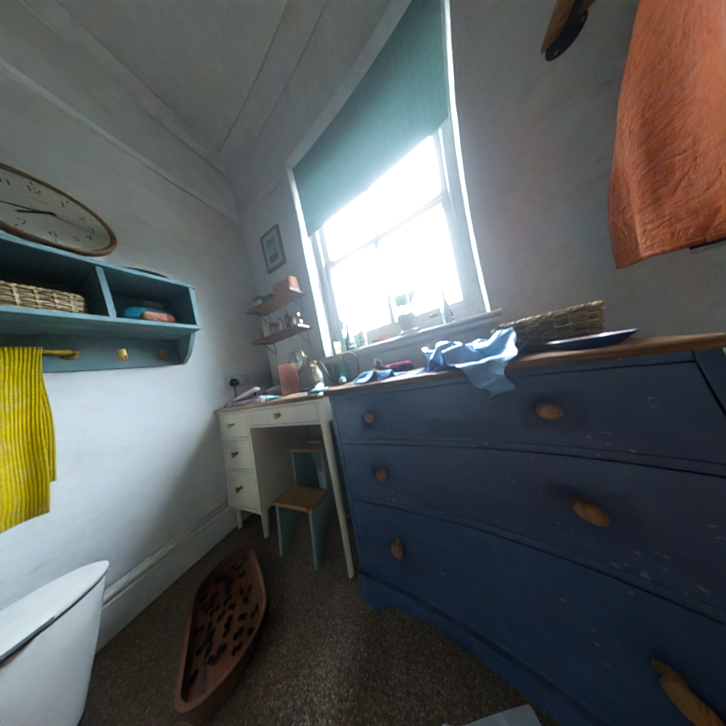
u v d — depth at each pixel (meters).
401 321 1.074
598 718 0.489
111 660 0.865
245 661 0.682
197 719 0.635
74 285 0.971
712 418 0.383
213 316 1.395
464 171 0.906
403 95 1.063
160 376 1.116
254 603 0.801
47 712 0.676
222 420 1.231
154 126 1.436
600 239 0.732
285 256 1.510
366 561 0.736
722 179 0.501
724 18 0.493
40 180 0.999
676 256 0.678
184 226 1.392
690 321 0.672
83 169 1.130
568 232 0.762
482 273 0.883
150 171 1.337
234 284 1.578
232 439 1.183
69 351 0.879
